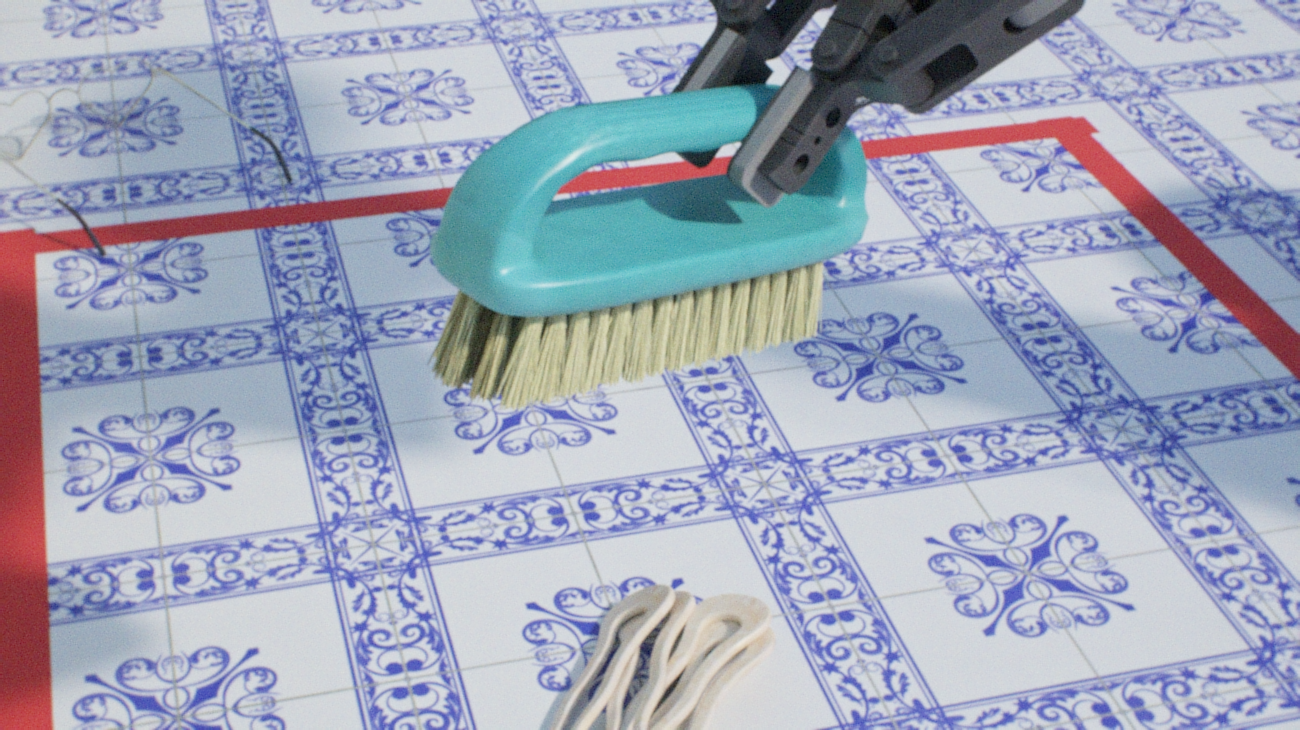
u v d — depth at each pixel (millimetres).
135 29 1374
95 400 986
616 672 797
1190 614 859
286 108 1272
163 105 1273
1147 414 990
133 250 1114
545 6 1420
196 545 890
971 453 959
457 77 1316
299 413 980
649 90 1303
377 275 1095
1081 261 1120
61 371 1008
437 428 970
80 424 969
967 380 1014
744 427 975
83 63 1325
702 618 823
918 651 836
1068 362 1030
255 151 1220
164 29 1375
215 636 838
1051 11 542
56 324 1046
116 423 970
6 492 921
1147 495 932
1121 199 1183
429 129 1249
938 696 813
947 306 1076
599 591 867
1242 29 1404
